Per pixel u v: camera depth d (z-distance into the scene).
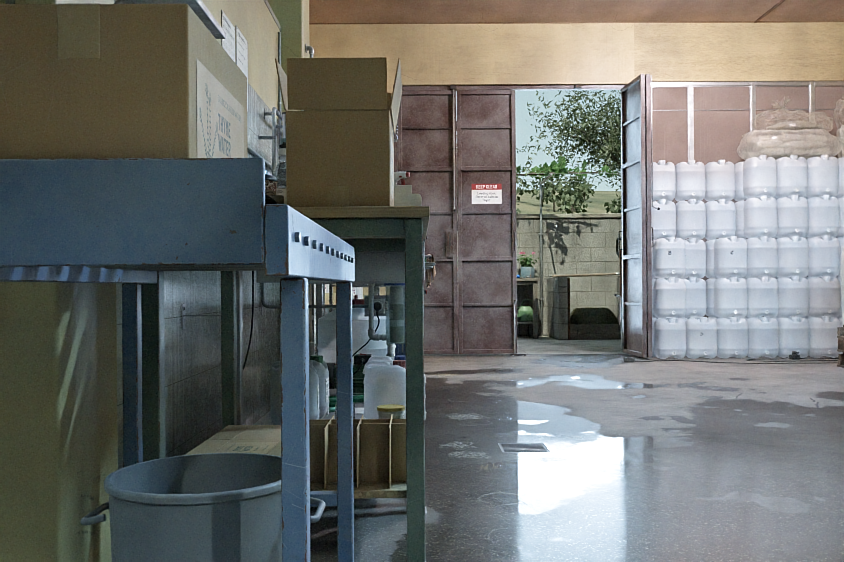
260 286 3.875
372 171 1.796
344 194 1.795
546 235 11.407
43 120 0.853
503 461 3.215
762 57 8.152
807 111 8.199
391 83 8.113
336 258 1.336
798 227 7.600
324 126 1.795
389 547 2.160
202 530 1.141
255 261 0.836
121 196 0.834
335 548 2.155
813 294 7.631
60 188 0.834
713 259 7.876
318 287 4.811
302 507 0.941
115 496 1.169
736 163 7.996
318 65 1.783
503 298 8.188
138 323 1.596
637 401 4.857
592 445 3.524
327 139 1.795
